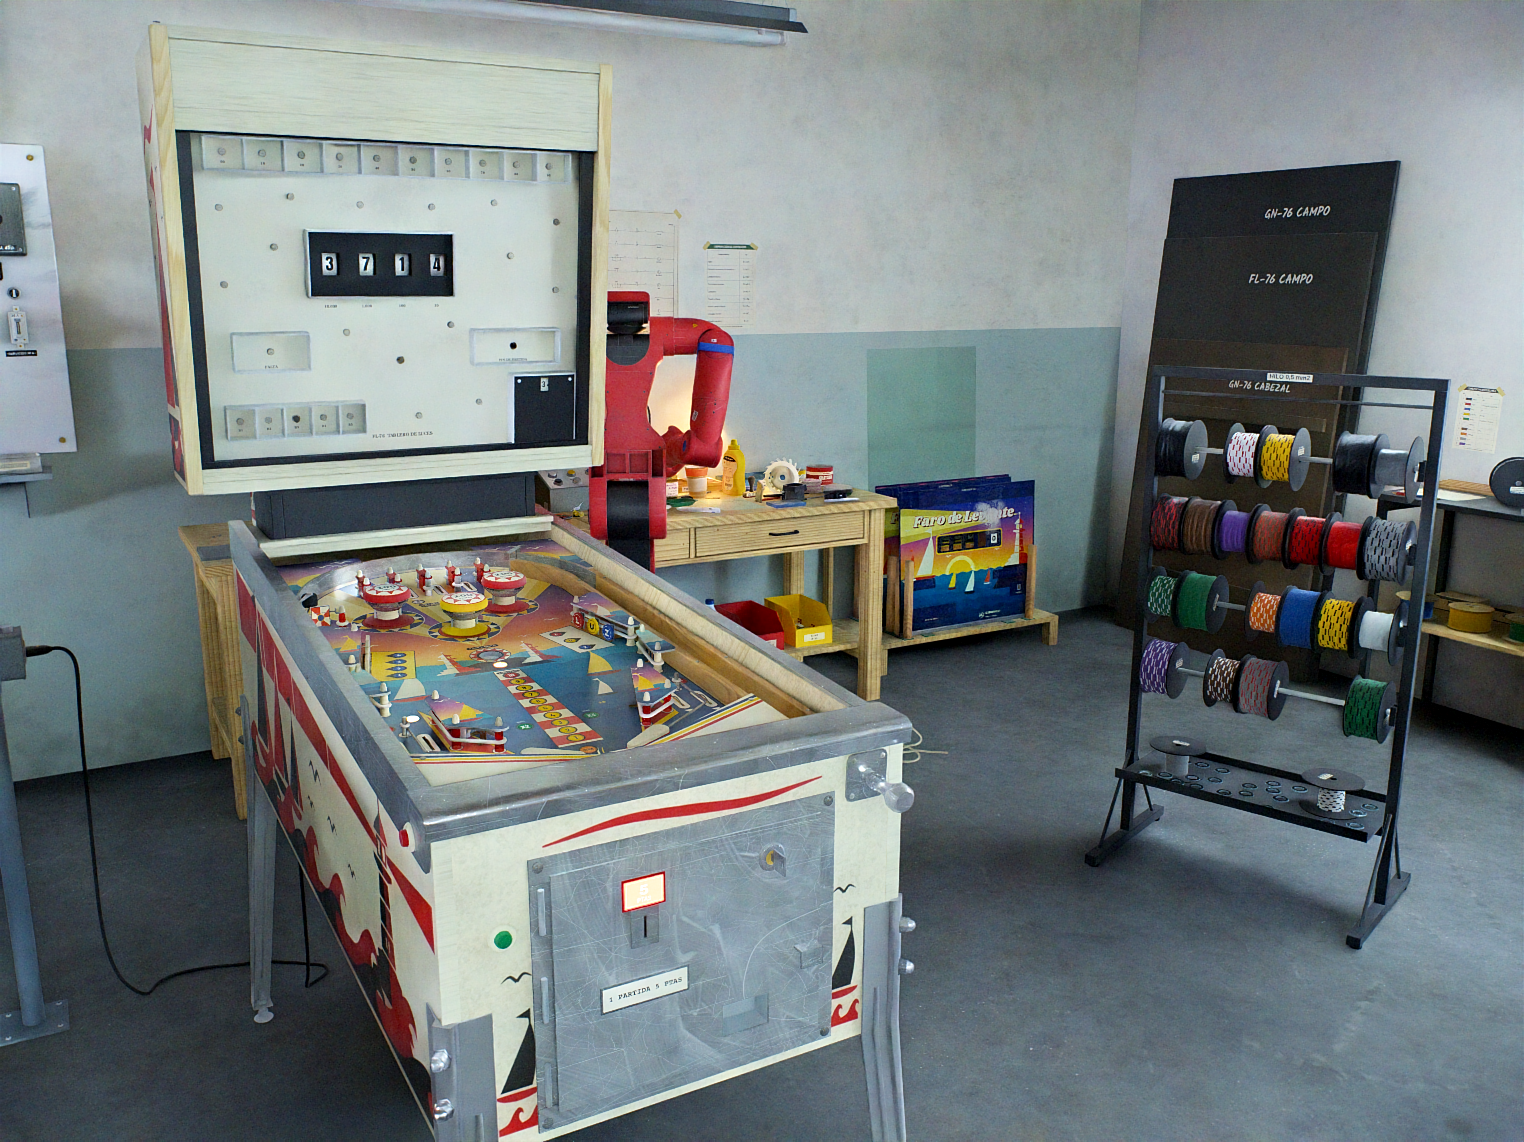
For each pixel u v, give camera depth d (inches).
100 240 141.36
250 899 97.14
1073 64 203.40
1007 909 118.31
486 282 89.02
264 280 81.88
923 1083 92.59
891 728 58.39
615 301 130.08
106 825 135.84
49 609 145.95
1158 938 113.11
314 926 114.81
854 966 60.48
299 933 113.57
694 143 174.05
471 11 139.36
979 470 209.94
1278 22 186.10
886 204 191.15
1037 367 211.82
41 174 135.96
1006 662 194.92
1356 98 176.74
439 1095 50.94
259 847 97.50
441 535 90.95
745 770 54.82
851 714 59.29
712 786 54.48
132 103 140.31
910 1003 102.87
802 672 65.19
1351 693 113.51
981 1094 91.34
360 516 88.21
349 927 66.23
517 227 88.90
